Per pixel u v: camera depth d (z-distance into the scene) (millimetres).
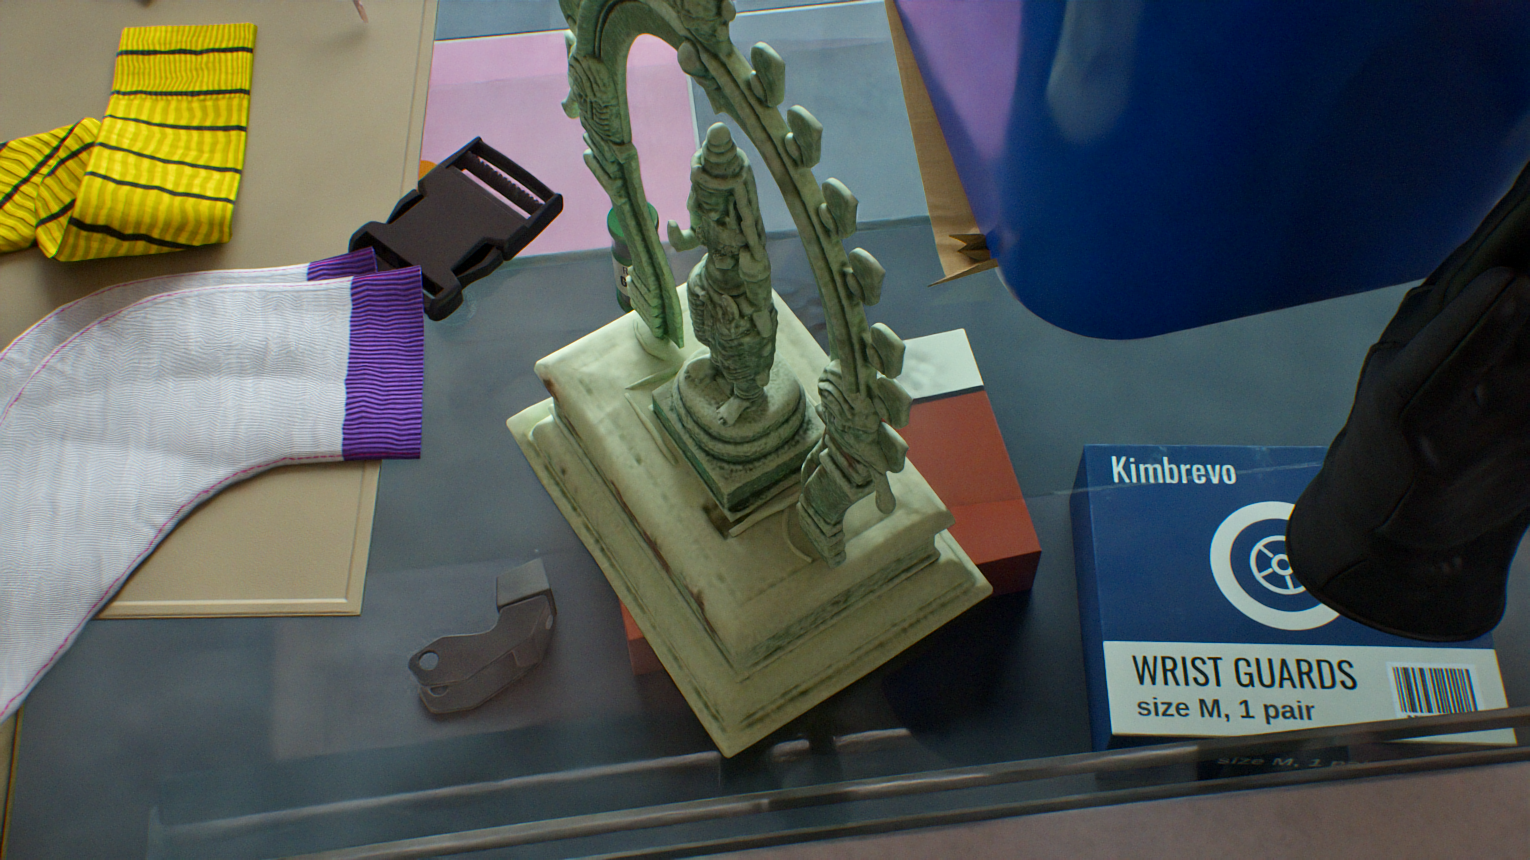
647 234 593
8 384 688
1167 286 663
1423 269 701
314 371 687
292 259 721
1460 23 565
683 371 589
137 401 681
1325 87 577
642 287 614
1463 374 501
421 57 777
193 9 791
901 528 595
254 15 789
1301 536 635
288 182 741
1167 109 571
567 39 565
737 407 574
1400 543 584
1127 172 602
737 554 589
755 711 611
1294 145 601
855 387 479
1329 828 598
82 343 695
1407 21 557
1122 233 633
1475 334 488
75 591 641
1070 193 625
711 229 518
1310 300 700
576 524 654
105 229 703
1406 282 707
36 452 670
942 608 634
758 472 589
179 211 714
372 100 764
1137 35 546
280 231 728
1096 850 594
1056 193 631
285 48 780
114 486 662
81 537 651
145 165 726
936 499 602
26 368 692
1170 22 537
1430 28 563
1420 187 646
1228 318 697
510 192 730
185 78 766
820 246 453
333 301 704
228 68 769
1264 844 595
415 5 793
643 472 607
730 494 587
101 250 706
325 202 736
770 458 590
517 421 674
